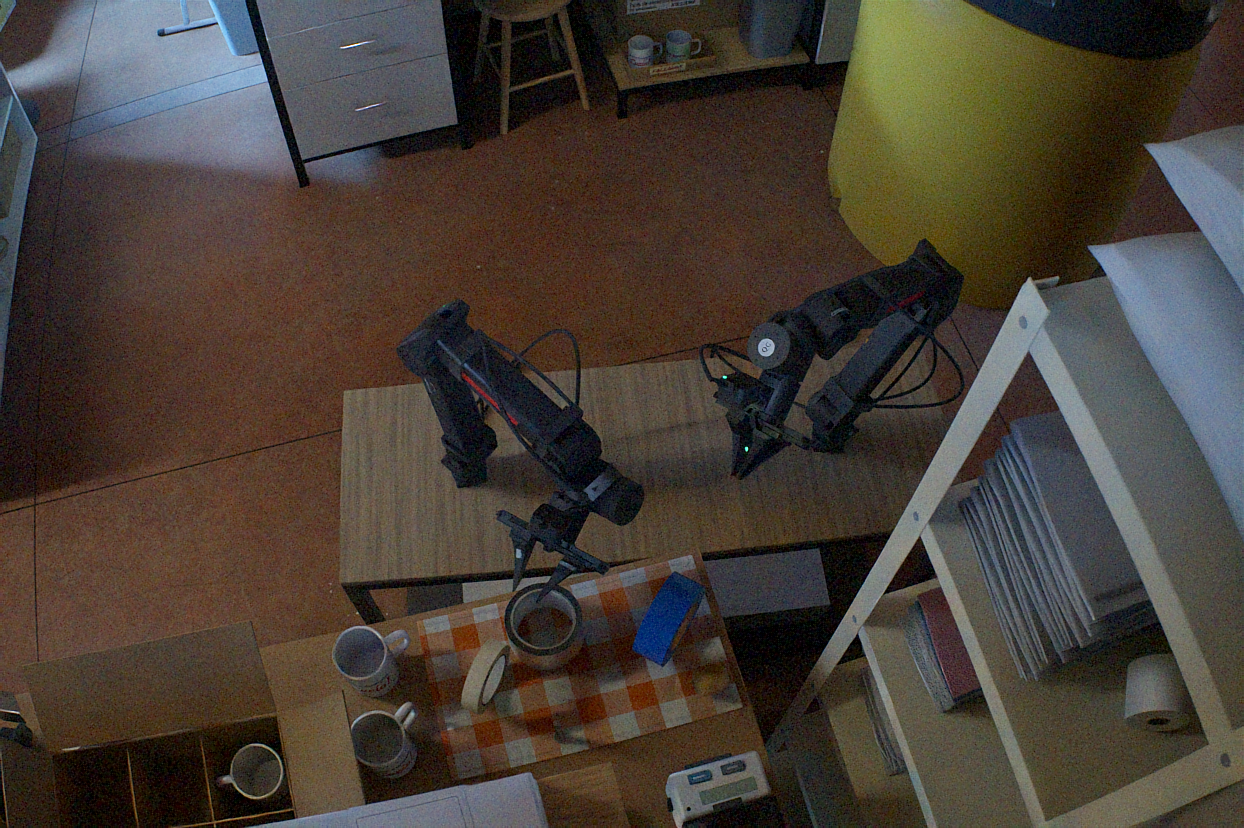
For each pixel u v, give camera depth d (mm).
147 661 1281
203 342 2811
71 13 3734
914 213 2741
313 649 1491
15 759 1156
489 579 1672
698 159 3192
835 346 1371
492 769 1404
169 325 2842
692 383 1833
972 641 957
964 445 890
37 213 3097
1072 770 874
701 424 1790
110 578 2424
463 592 2178
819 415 1663
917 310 1534
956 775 1172
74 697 1261
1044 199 2490
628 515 1386
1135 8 1923
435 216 3056
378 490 1714
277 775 1374
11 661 2283
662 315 2872
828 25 3117
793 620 2235
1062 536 816
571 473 1347
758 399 1357
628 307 2884
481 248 2990
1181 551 625
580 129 3256
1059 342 712
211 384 2737
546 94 3346
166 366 2767
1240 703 567
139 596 2402
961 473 2628
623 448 1764
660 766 1414
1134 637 914
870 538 1708
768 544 1675
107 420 2671
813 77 3337
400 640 1504
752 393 1346
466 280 2928
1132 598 787
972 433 869
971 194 2560
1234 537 630
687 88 3371
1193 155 549
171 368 2764
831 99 3364
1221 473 606
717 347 1391
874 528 1691
